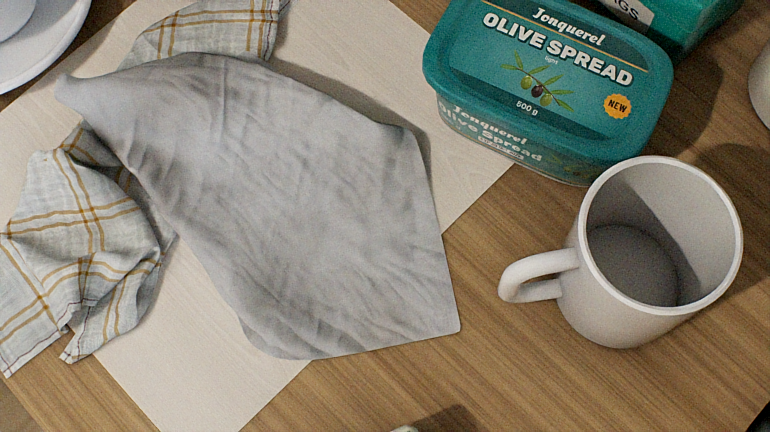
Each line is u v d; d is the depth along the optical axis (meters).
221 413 0.466
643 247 0.489
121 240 0.492
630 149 0.450
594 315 0.430
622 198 0.454
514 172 0.514
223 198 0.499
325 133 0.503
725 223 0.409
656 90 0.463
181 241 0.501
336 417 0.465
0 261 0.488
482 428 0.462
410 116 0.527
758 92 0.513
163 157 0.510
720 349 0.475
